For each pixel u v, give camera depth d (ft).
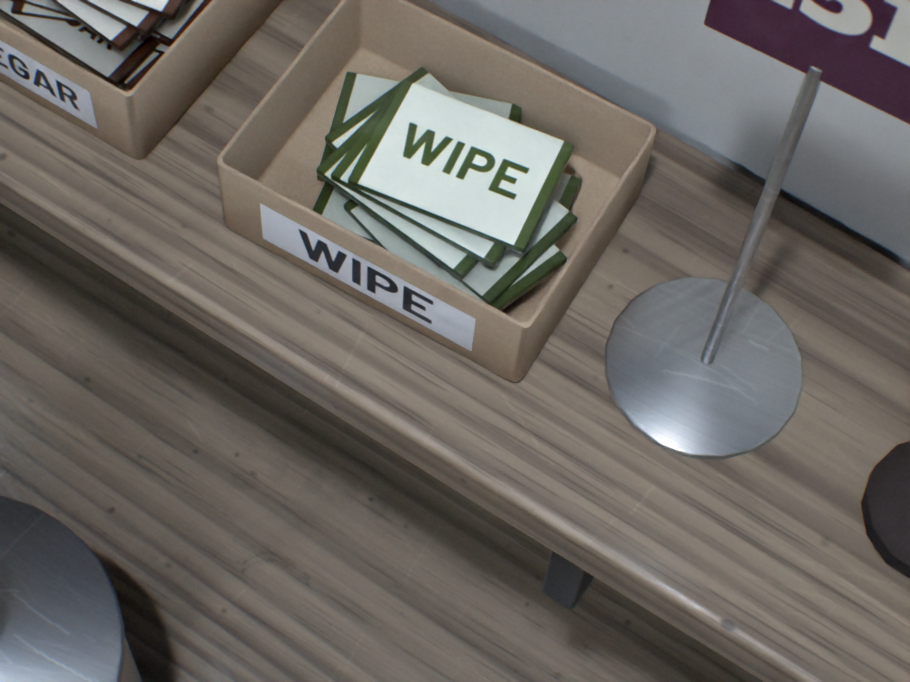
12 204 2.306
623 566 2.074
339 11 2.233
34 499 3.339
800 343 2.217
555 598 2.465
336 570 3.310
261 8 2.359
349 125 2.235
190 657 3.217
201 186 2.272
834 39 1.595
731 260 2.266
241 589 3.282
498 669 3.241
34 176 2.266
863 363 2.209
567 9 2.348
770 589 2.067
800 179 2.341
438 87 2.269
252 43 2.379
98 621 2.659
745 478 2.129
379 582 3.304
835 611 2.058
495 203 2.150
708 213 2.296
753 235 1.901
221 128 2.314
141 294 3.550
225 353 3.501
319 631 3.254
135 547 3.307
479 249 2.135
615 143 2.241
